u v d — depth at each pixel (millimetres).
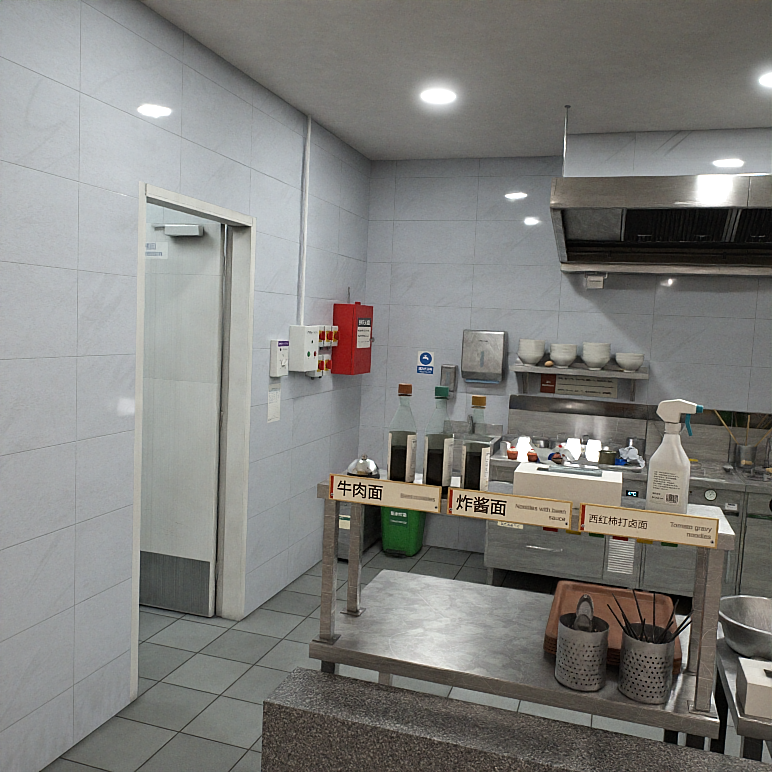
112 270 2693
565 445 4586
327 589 1814
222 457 3815
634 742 1534
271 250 3881
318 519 4778
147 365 3860
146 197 2888
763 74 3176
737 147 4029
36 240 2337
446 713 1614
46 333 2406
